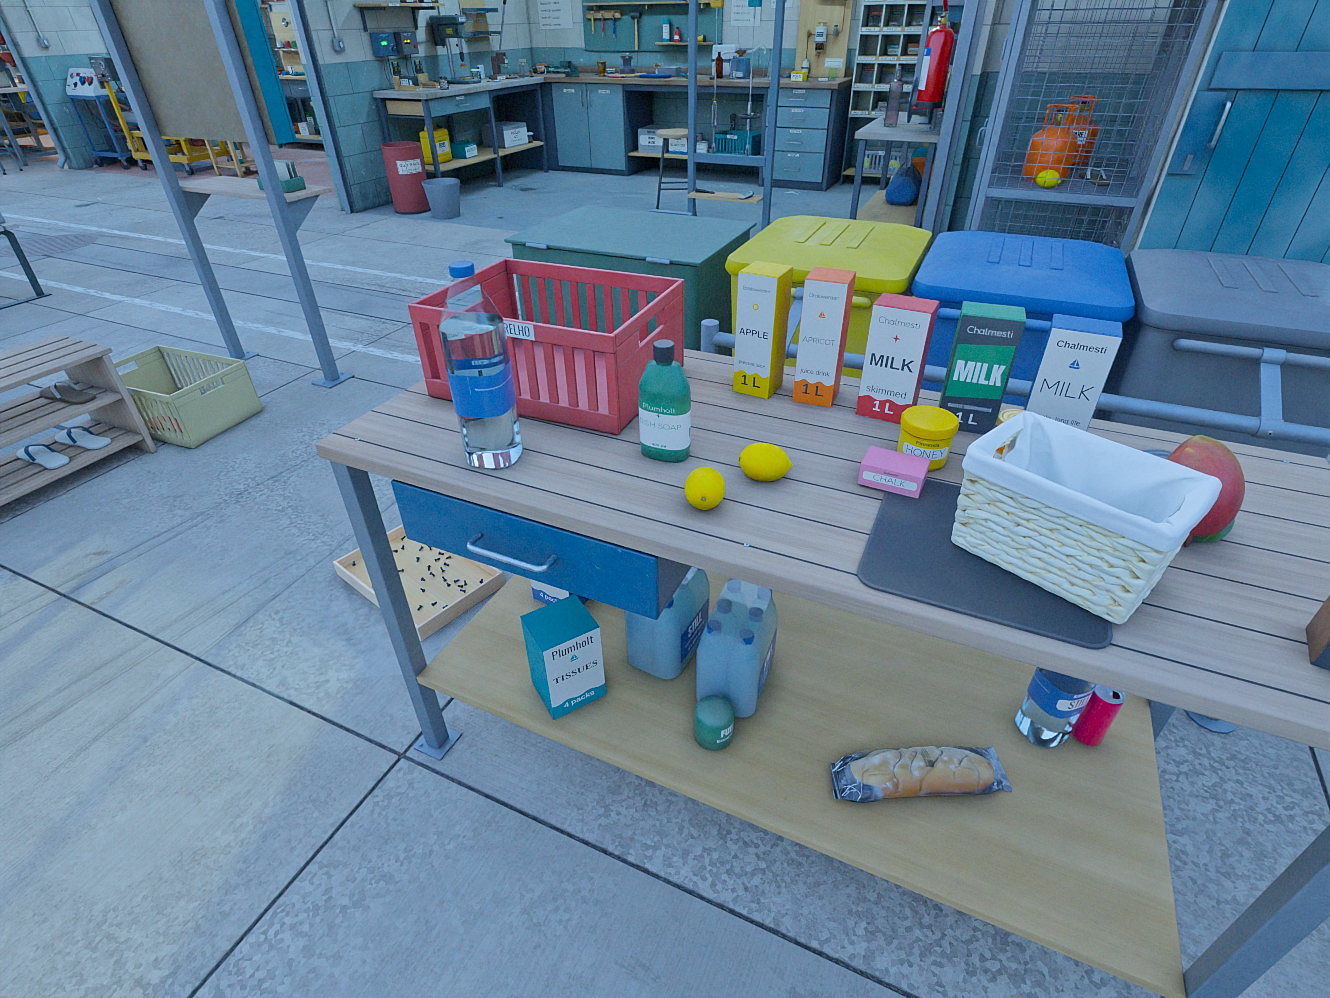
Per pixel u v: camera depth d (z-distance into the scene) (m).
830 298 1.147
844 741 1.349
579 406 1.253
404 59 6.265
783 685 1.463
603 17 7.226
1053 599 0.834
